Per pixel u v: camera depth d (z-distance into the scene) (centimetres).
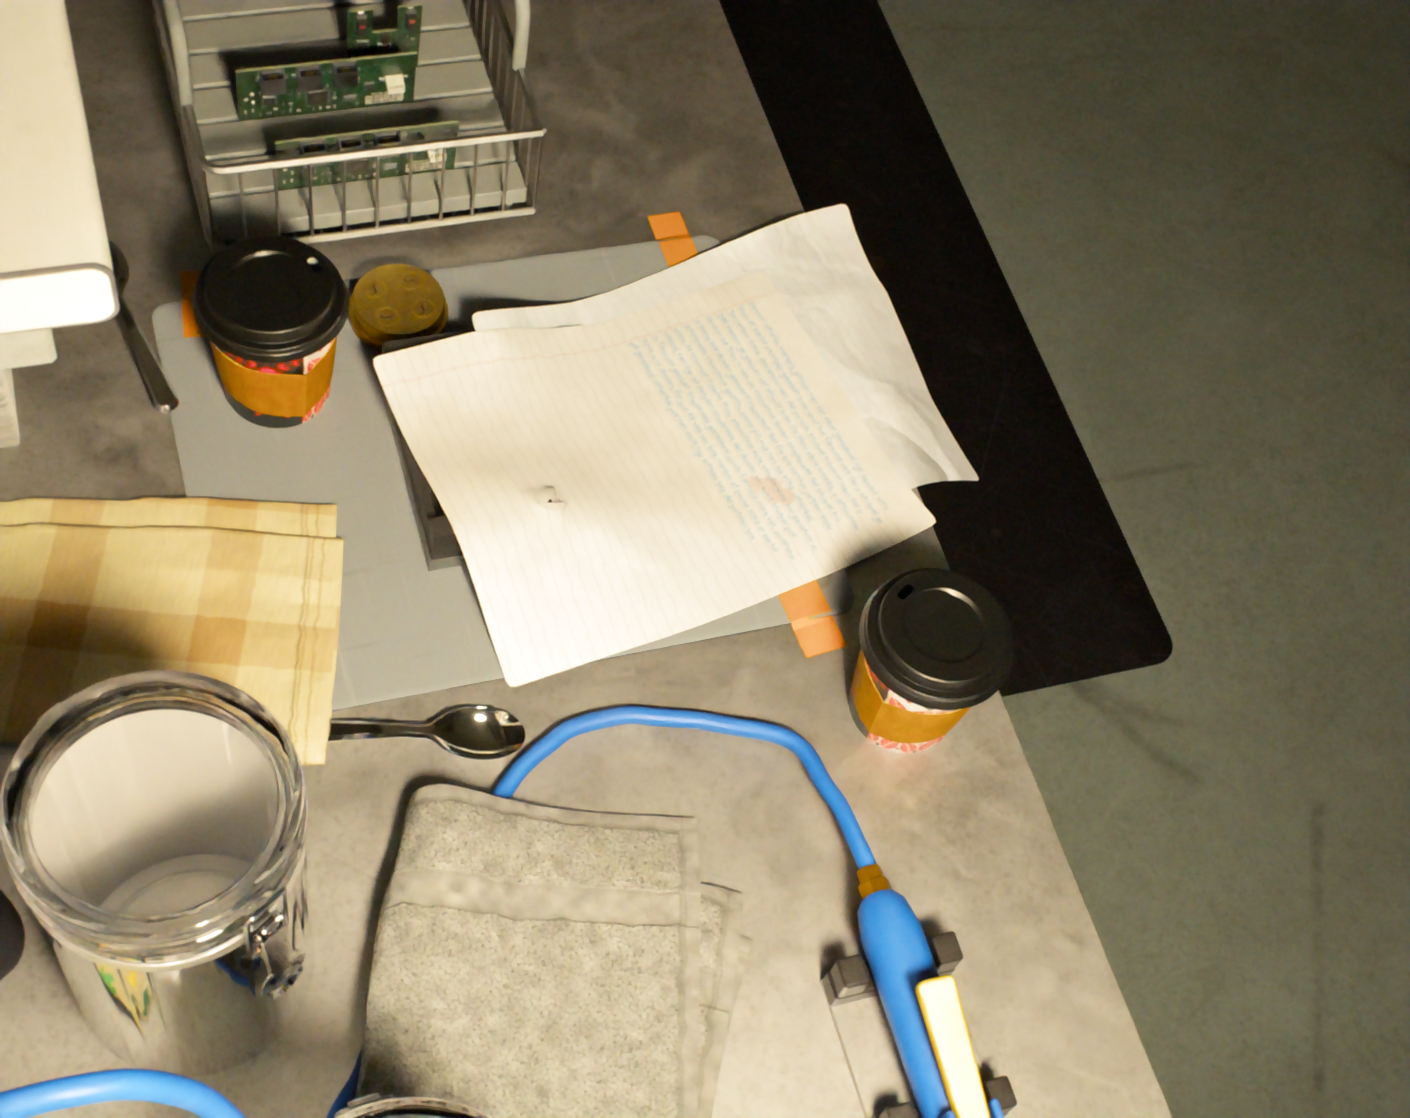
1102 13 273.4
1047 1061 95.6
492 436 106.0
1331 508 233.0
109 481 103.8
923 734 100.4
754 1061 93.1
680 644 104.4
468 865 92.8
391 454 107.5
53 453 104.1
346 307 102.0
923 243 243.0
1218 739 212.9
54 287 48.0
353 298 110.6
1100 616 217.7
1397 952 202.8
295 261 101.4
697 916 94.7
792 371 115.3
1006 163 254.4
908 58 261.8
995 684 96.3
